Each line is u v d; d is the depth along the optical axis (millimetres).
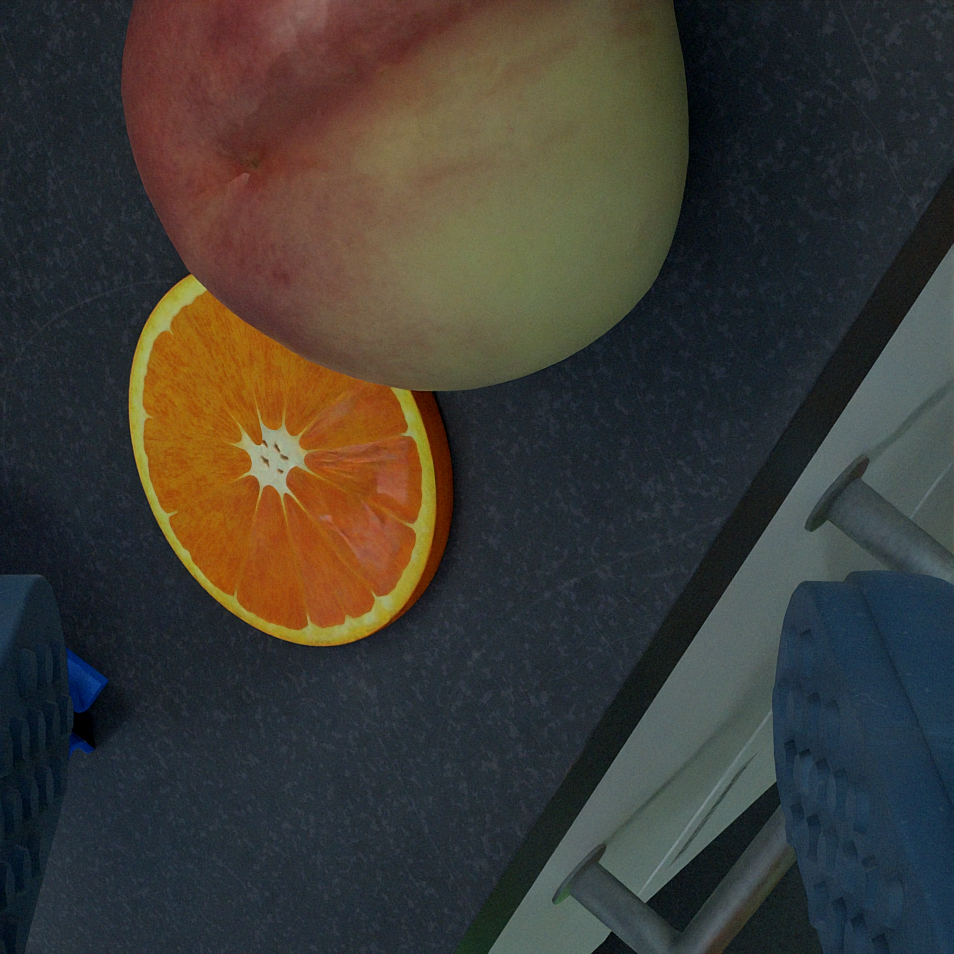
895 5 242
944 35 240
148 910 428
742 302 276
